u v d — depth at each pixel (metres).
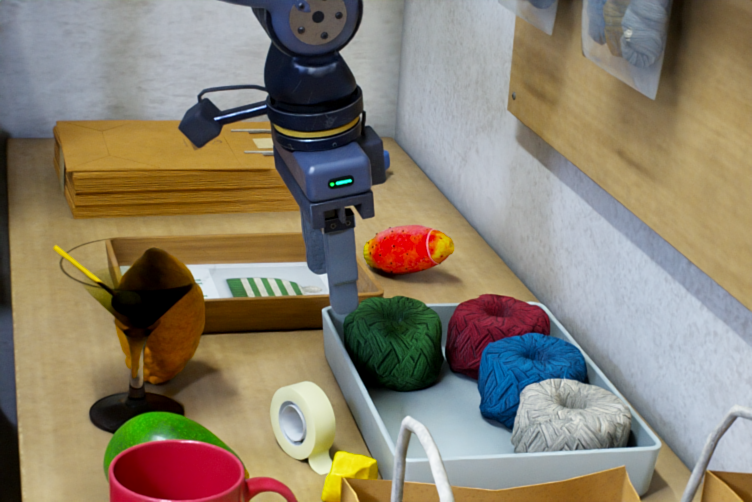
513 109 1.521
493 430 1.209
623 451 1.098
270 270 1.503
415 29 1.931
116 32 1.903
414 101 1.942
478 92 1.688
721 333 1.132
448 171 1.804
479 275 1.554
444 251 1.491
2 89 1.892
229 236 1.511
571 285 1.428
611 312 1.336
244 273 1.490
